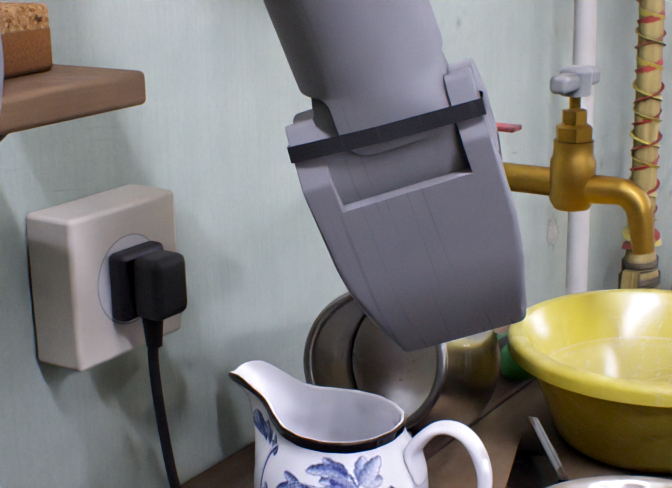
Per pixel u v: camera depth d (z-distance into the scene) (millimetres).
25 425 684
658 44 1301
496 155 518
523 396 927
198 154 776
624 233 1366
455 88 514
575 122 821
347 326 802
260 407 604
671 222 1565
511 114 1138
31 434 688
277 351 877
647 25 1295
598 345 910
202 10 760
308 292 900
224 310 820
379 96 509
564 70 815
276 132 841
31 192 664
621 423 775
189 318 790
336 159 526
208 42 769
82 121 689
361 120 515
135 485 768
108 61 699
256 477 597
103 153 706
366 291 552
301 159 525
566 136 823
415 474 580
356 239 539
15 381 673
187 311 788
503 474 803
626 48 1356
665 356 909
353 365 875
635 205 810
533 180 846
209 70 774
